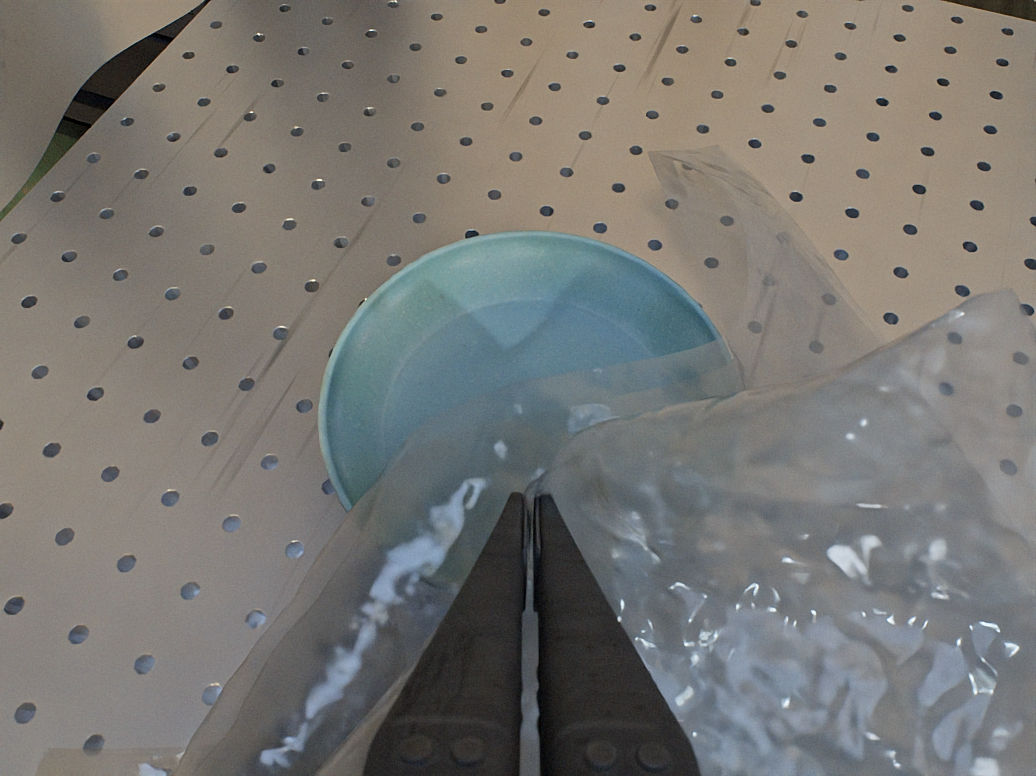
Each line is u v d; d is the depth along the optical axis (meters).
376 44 0.393
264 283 0.322
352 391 0.281
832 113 0.373
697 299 0.320
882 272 0.328
